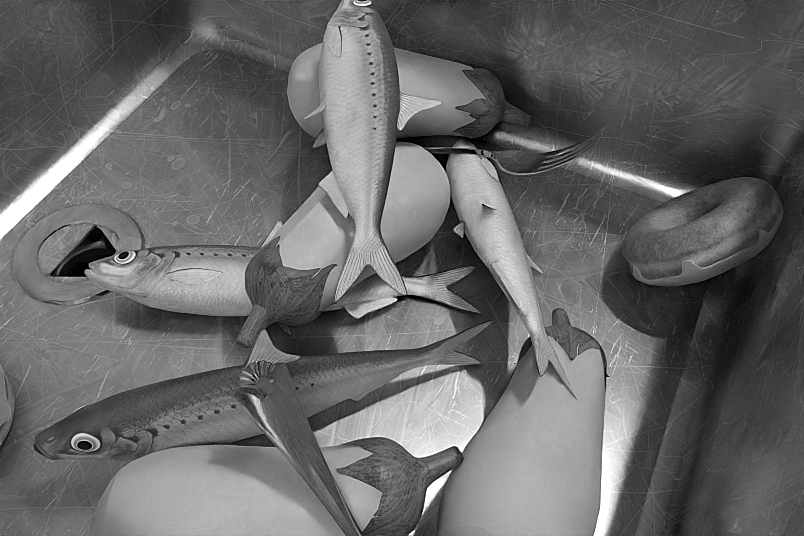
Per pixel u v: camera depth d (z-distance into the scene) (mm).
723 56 462
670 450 430
